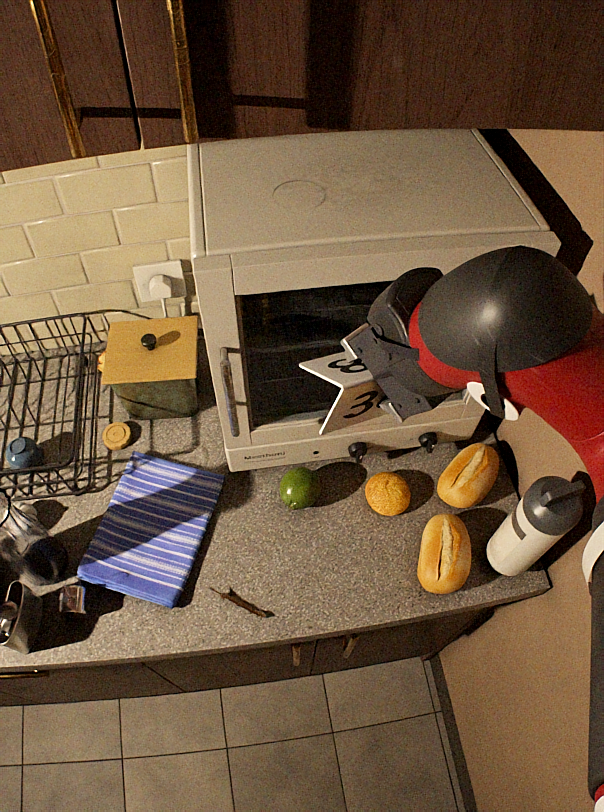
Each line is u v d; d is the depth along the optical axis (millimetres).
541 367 344
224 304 609
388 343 457
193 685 1298
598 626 263
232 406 692
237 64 417
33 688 1130
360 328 588
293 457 910
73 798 1328
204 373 1057
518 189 662
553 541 693
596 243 625
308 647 1069
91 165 784
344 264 589
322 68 430
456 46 426
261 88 438
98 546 836
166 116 444
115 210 859
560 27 417
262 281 591
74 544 857
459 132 742
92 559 822
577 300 334
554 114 490
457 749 1365
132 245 923
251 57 414
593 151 595
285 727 1464
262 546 863
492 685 1101
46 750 1397
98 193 826
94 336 1082
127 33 380
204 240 592
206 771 1389
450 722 1411
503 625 1028
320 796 1356
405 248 590
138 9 366
